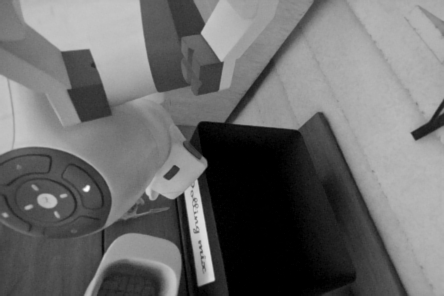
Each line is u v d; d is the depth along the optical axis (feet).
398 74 1.831
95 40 0.545
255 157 2.022
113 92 0.632
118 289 1.184
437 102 1.630
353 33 2.195
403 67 1.809
